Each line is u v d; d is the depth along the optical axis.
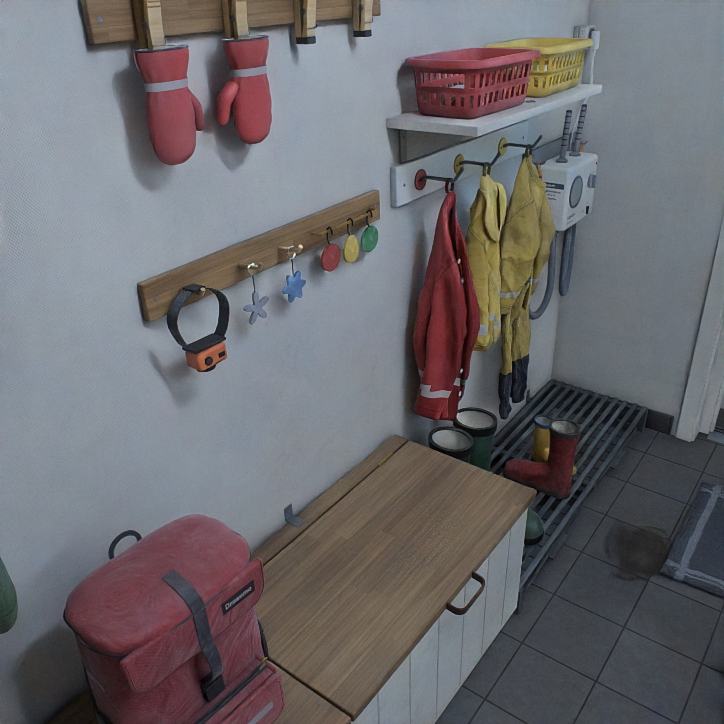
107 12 0.880
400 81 1.448
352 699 1.147
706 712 1.572
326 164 1.332
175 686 0.942
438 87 1.388
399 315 1.702
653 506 2.203
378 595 1.344
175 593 0.903
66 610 0.901
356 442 1.702
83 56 0.888
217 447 1.302
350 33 1.284
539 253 1.943
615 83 2.161
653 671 1.676
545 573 1.976
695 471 2.348
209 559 0.956
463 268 1.629
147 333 1.098
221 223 1.160
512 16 1.750
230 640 1.008
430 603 1.321
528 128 1.998
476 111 1.380
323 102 1.278
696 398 2.412
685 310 2.322
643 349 2.475
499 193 1.698
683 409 2.459
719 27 1.922
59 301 0.958
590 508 2.209
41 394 0.975
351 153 1.384
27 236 0.896
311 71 1.230
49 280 0.938
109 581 0.925
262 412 1.381
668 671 1.673
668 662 1.696
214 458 1.304
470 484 1.630
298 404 1.470
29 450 0.983
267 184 1.221
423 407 1.755
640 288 2.389
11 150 0.848
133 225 1.022
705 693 1.615
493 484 1.626
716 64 1.966
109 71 0.923
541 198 1.869
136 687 0.857
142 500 1.185
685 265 2.260
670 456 2.427
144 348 1.101
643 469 2.371
